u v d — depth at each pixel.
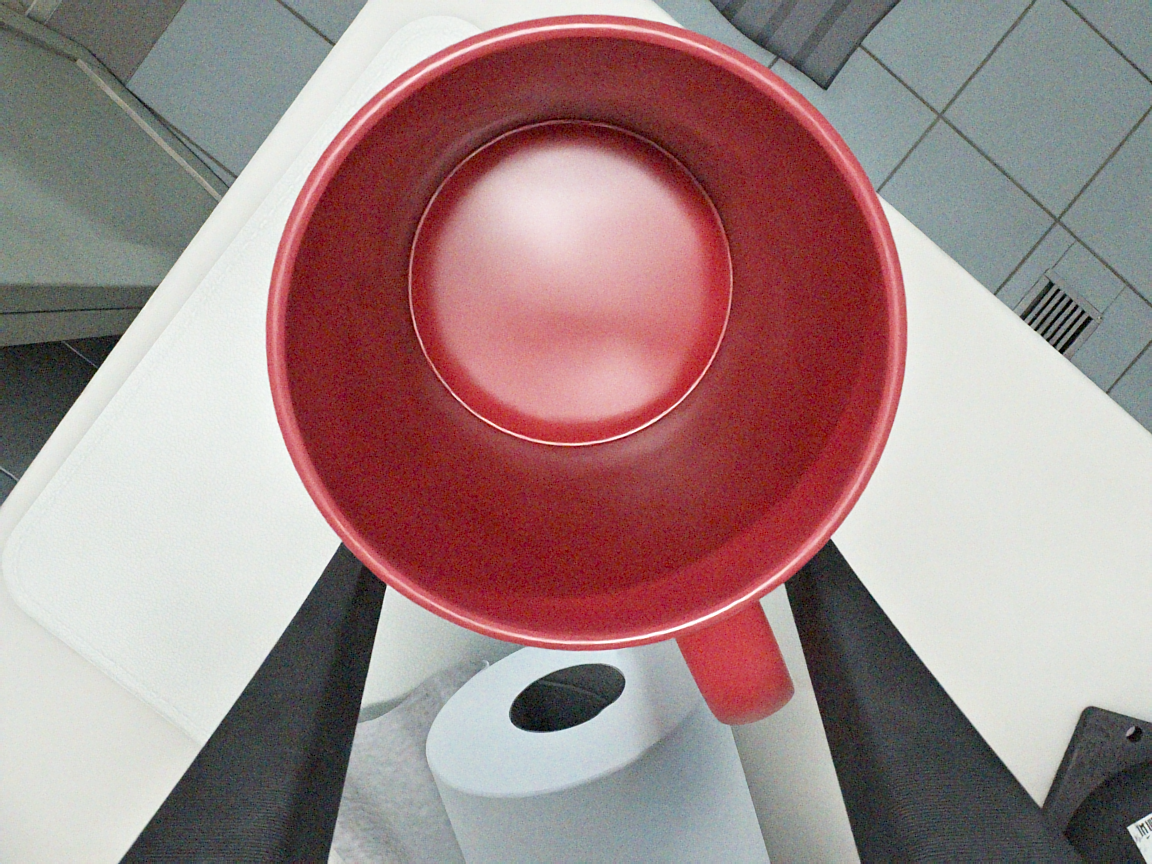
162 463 0.253
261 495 0.254
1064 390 0.255
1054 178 1.067
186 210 0.842
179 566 0.257
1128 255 1.081
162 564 0.257
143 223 0.706
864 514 0.260
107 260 0.561
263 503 0.255
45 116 0.722
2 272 0.438
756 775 0.271
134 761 0.269
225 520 0.255
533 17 0.239
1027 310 1.103
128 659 0.261
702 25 1.039
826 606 0.119
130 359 0.252
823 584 0.122
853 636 0.114
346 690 0.115
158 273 0.617
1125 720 0.265
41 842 0.273
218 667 0.262
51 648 0.264
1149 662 0.268
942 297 0.251
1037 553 0.262
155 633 0.260
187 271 0.248
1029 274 1.084
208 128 1.051
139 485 0.253
